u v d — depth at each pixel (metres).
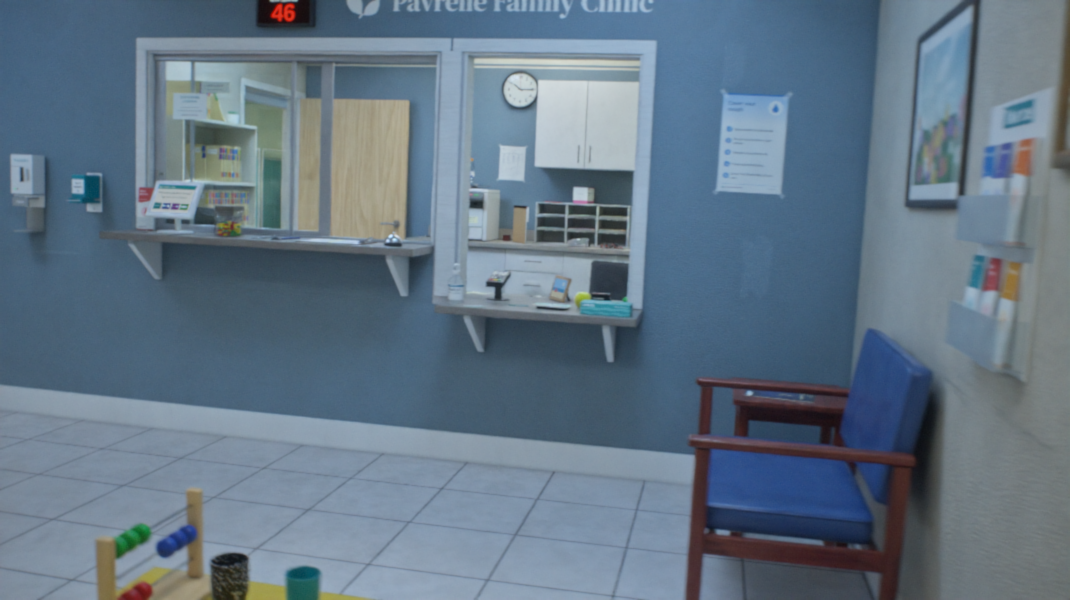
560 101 7.097
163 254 4.596
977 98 2.241
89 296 4.709
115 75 4.548
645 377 4.169
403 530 3.457
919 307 2.746
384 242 4.378
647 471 4.198
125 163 4.587
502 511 3.714
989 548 1.917
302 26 4.300
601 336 4.190
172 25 4.457
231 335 4.565
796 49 3.890
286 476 4.027
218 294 4.556
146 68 4.500
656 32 4.000
